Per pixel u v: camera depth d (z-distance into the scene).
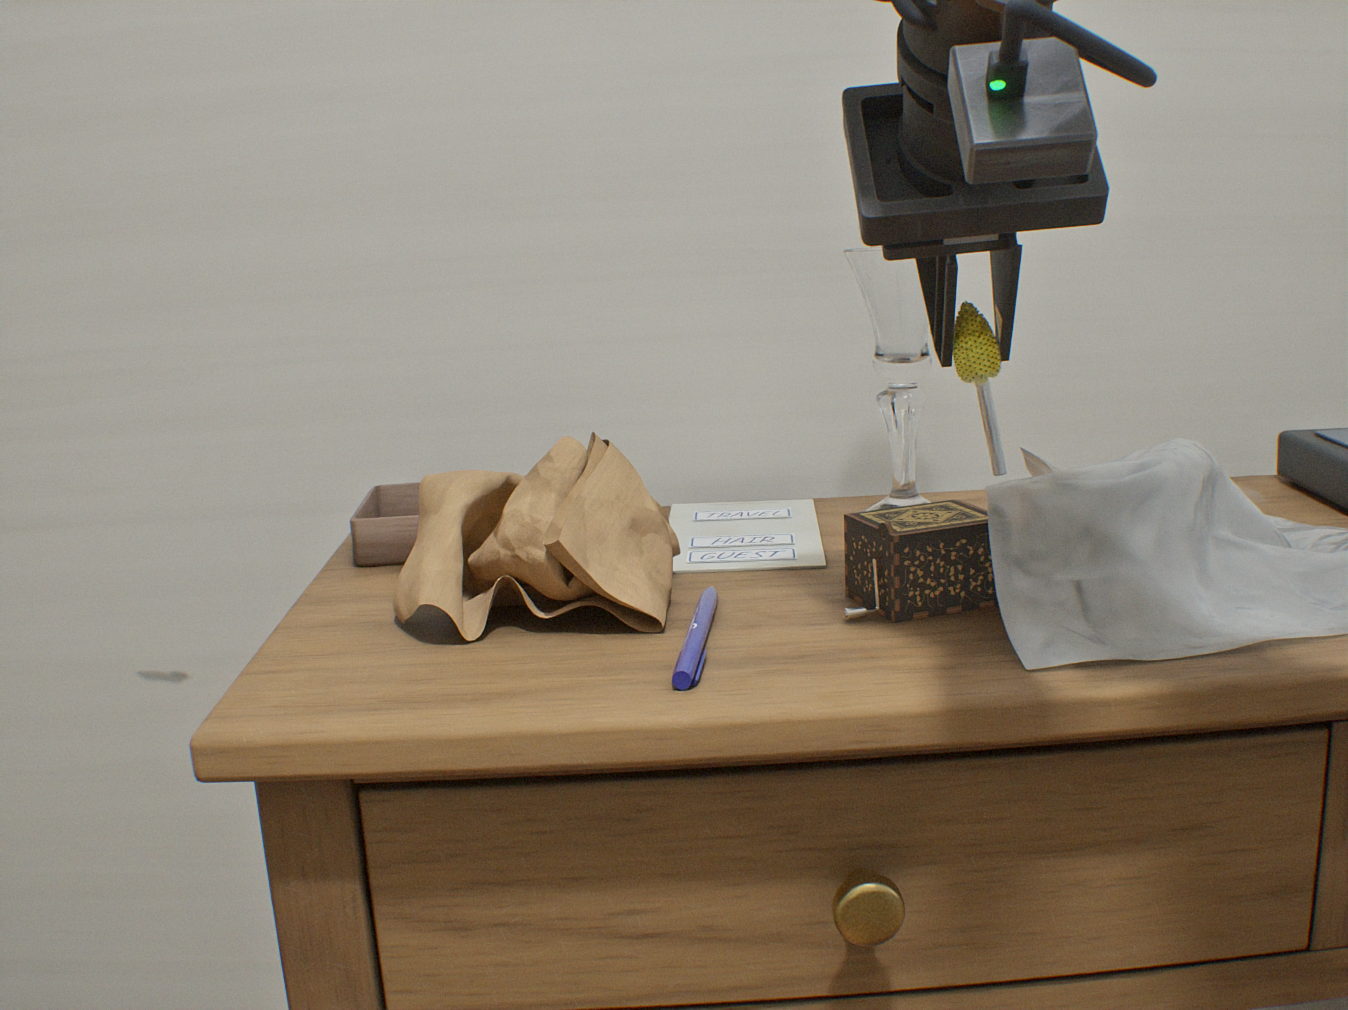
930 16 0.520
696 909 0.634
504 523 0.714
